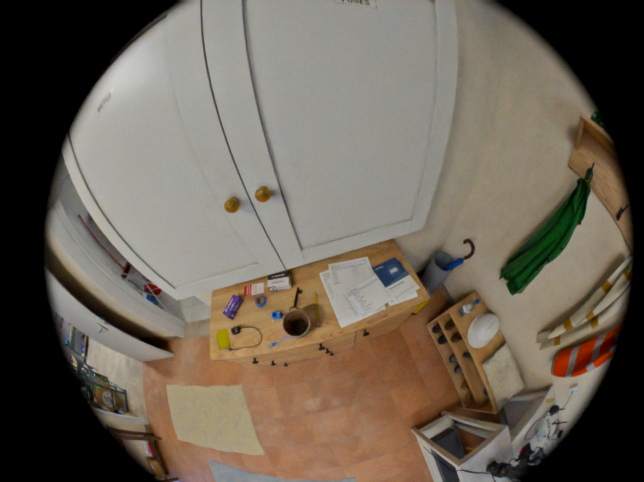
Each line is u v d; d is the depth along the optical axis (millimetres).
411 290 721
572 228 206
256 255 455
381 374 1094
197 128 175
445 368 1025
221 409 813
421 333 1275
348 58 169
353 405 940
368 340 1228
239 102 178
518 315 622
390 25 106
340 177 371
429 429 614
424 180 437
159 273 356
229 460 411
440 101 252
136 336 955
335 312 701
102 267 382
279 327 667
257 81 165
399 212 522
